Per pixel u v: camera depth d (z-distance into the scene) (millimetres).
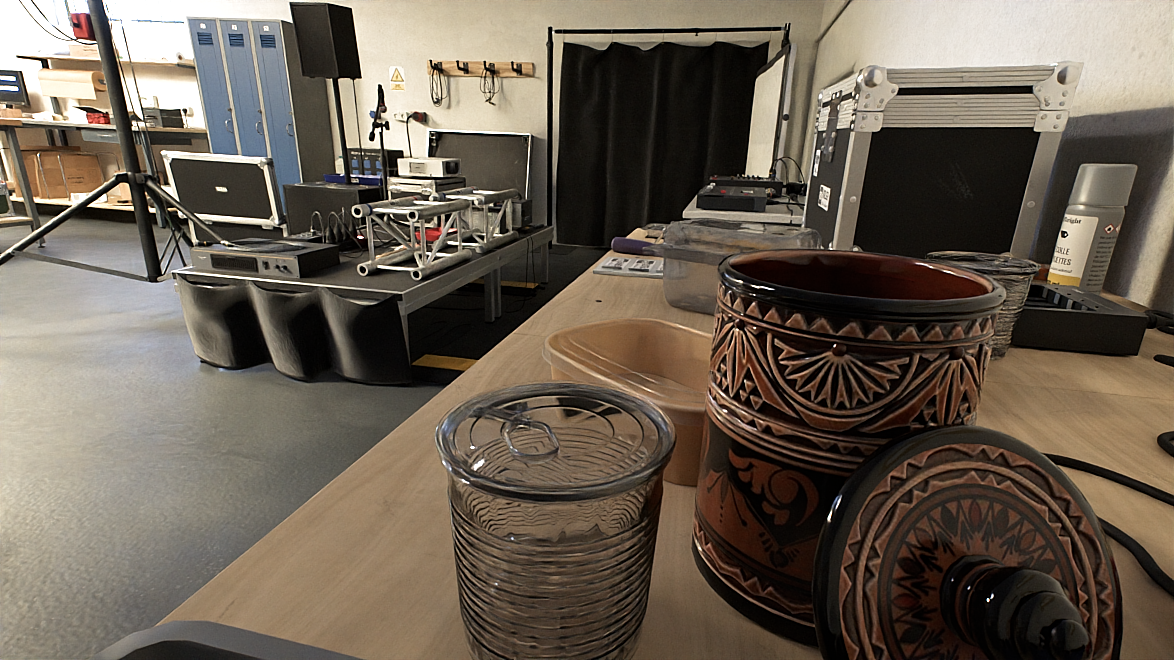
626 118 5134
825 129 1072
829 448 222
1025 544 203
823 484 225
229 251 2533
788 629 244
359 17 5673
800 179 5092
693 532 291
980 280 243
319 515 315
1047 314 595
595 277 863
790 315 218
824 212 1005
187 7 6018
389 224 3524
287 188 3933
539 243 3918
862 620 188
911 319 203
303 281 2447
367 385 2480
